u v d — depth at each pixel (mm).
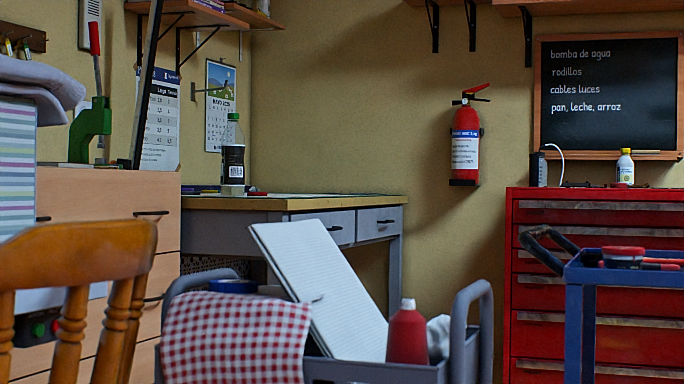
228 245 2462
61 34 2586
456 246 3557
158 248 2353
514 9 3316
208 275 1403
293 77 3777
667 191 2842
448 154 3566
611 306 2899
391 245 3568
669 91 3291
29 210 1556
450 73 3563
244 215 2446
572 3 3188
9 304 1008
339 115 3712
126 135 2923
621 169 3208
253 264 3761
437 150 3581
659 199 2850
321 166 3739
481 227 3525
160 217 2360
